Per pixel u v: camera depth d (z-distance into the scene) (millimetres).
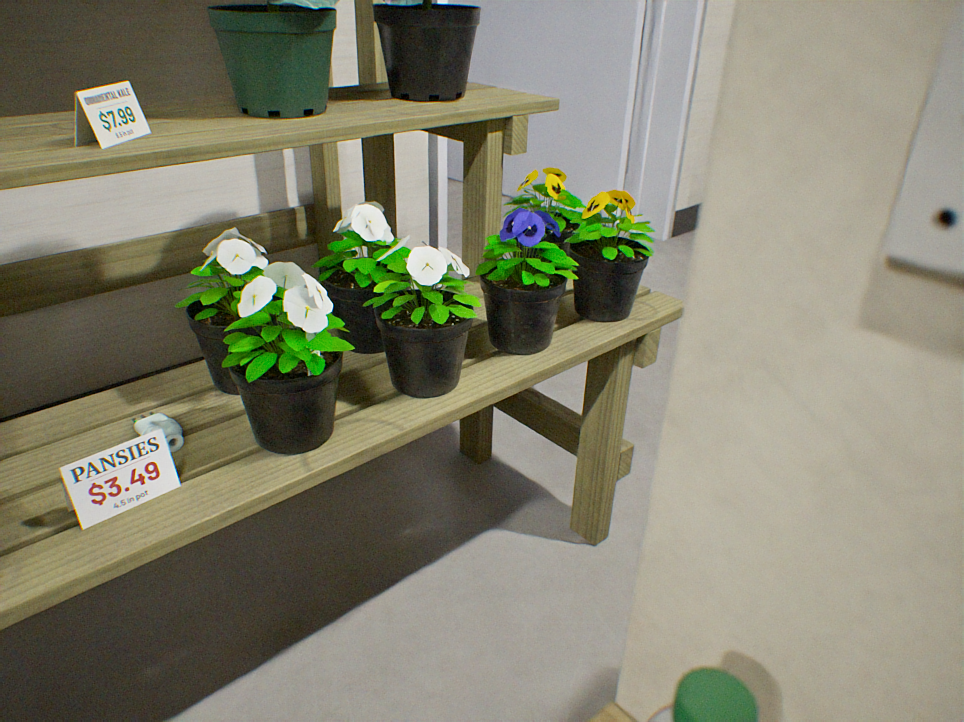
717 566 308
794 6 218
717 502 297
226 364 696
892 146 209
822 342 243
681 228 2702
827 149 223
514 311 914
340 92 1179
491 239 921
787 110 228
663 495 319
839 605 269
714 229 260
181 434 762
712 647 325
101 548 625
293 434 733
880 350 229
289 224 1596
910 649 253
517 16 2754
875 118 210
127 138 835
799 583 279
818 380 248
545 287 936
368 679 1002
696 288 274
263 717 948
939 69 182
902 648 255
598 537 1238
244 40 911
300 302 690
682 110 2432
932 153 188
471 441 1430
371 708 963
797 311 246
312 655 1034
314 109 989
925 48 196
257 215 1539
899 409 231
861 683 272
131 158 785
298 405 714
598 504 1204
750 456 278
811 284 240
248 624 1080
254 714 952
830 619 274
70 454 741
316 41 940
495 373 910
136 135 850
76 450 747
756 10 226
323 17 931
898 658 257
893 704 265
